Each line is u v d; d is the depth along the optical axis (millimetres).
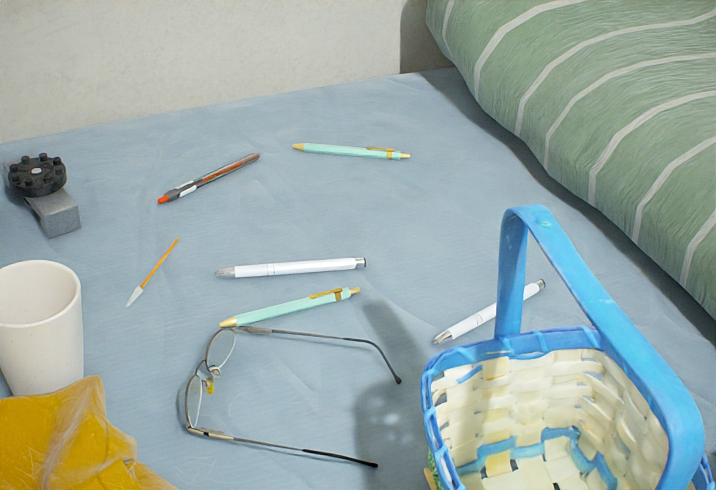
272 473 688
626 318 488
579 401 674
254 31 1182
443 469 558
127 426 717
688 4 1093
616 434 649
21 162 945
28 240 905
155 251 901
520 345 640
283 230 939
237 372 773
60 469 592
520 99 1039
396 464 701
